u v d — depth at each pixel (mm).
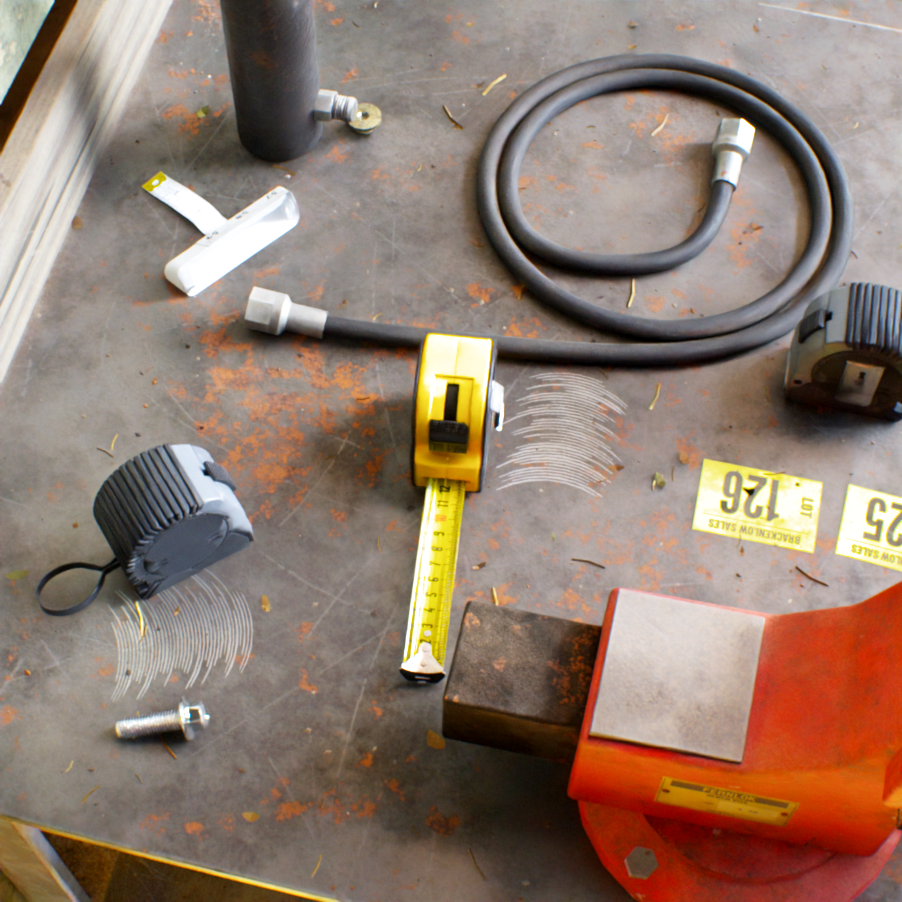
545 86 1150
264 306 1041
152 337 1062
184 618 958
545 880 873
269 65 1049
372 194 1118
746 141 1110
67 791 905
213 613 960
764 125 1140
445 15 1206
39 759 915
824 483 995
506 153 1120
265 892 1513
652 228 1099
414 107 1159
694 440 1013
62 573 975
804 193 1113
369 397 1034
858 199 1109
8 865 1203
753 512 986
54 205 1072
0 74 992
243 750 916
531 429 1019
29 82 1196
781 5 1208
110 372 1048
